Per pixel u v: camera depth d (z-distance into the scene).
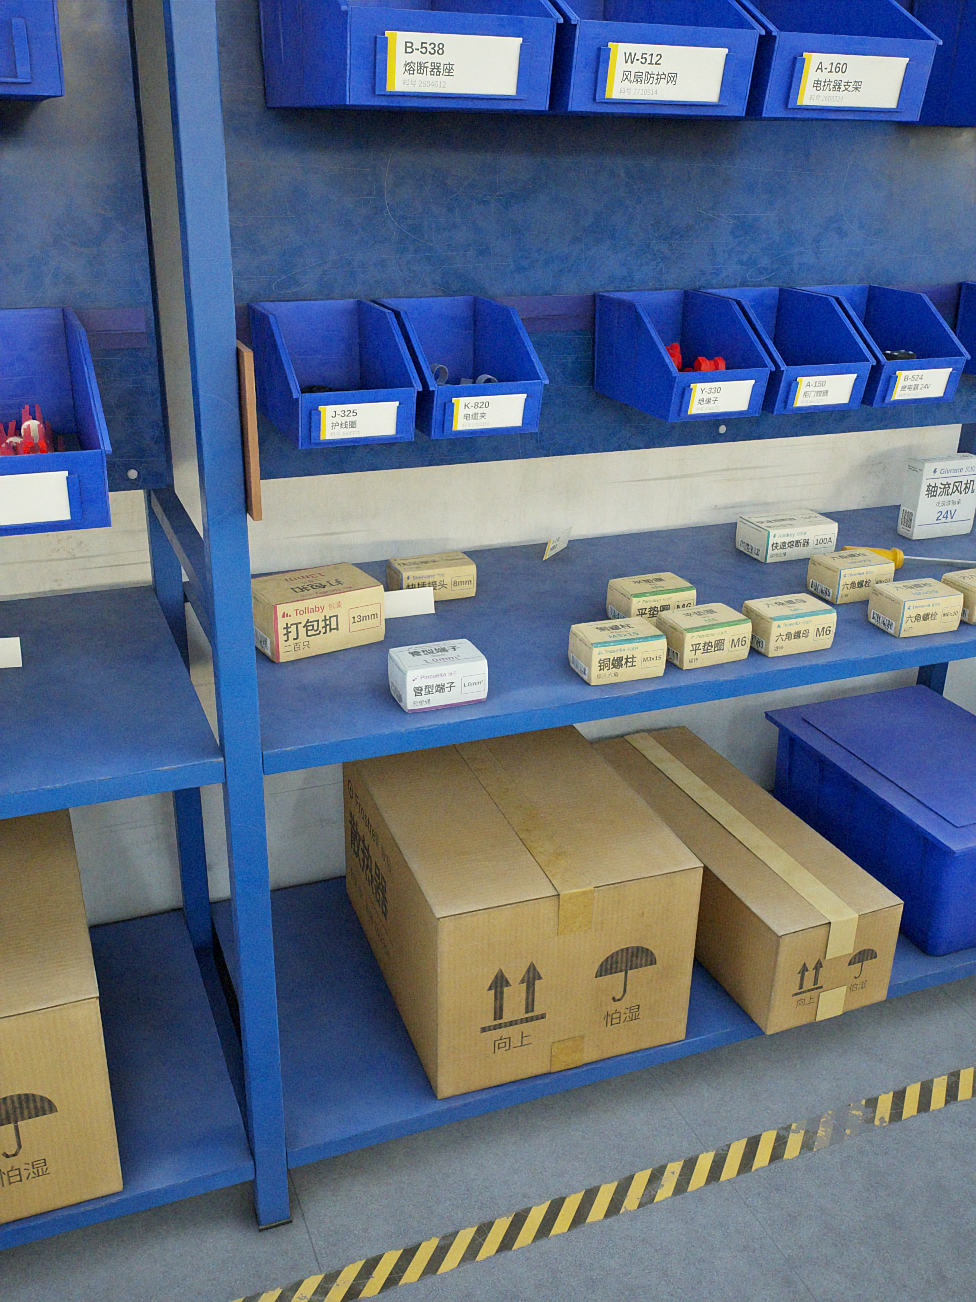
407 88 1.062
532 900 1.568
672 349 1.557
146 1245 1.563
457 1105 1.638
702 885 1.885
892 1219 1.625
